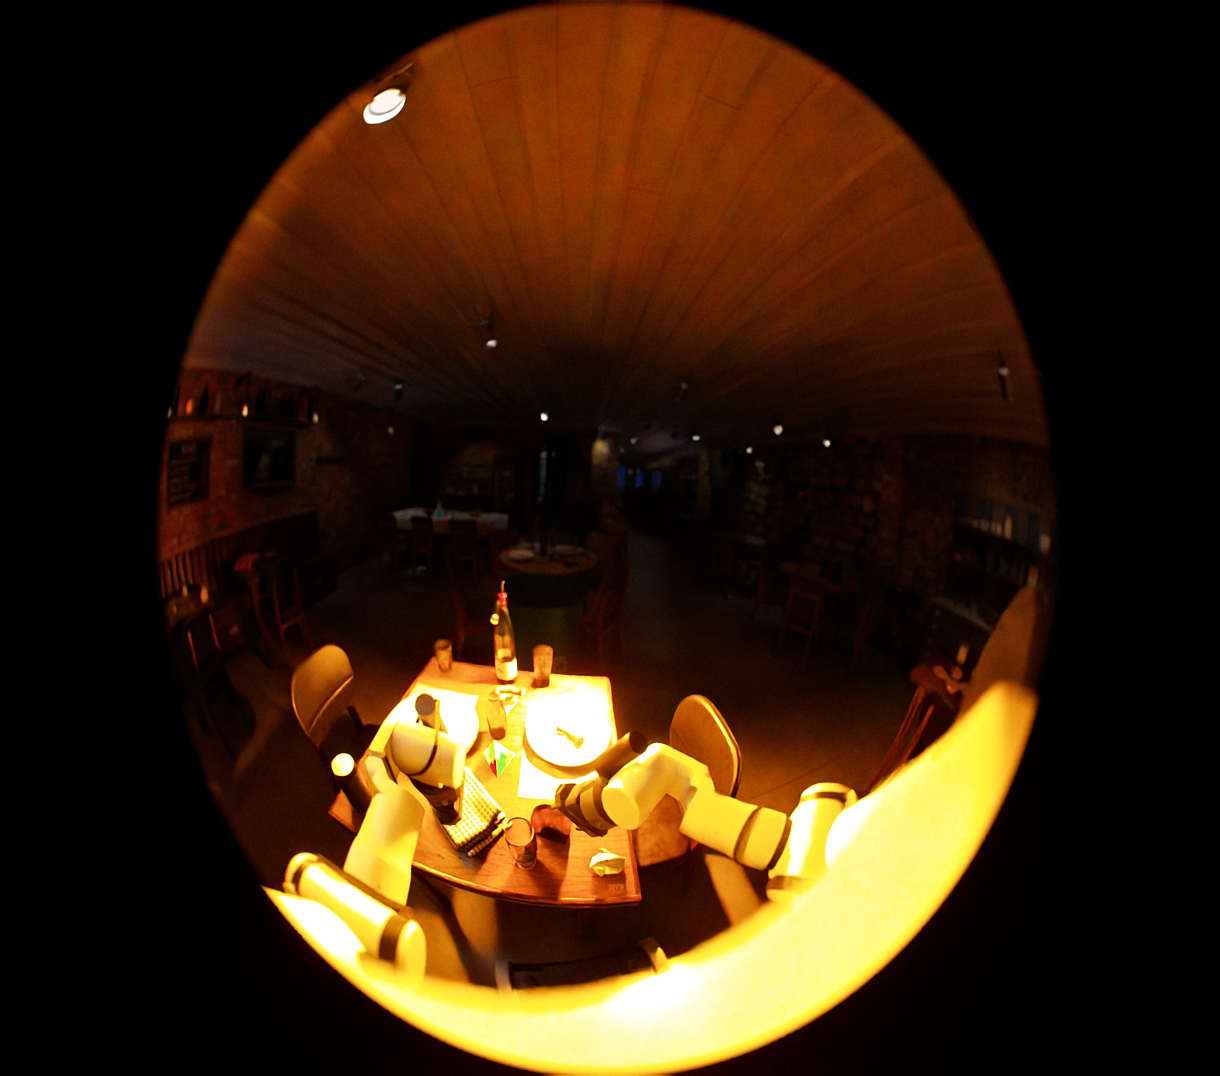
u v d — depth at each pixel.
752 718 1.837
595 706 0.949
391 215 0.676
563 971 0.318
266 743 0.517
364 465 3.829
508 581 1.993
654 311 1.999
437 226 0.898
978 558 1.005
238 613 0.878
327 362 1.966
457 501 6.926
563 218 1.058
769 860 0.179
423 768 0.246
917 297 0.586
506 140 0.508
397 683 1.723
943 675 0.642
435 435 6.573
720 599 4.277
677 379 3.519
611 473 7.617
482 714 0.818
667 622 3.448
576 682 1.069
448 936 0.368
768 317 1.637
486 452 7.327
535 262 1.435
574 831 0.498
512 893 0.321
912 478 2.108
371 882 0.083
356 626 2.205
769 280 1.265
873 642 2.591
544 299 1.903
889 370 1.440
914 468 2.058
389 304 1.498
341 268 0.827
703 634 3.181
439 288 1.494
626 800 0.281
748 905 0.585
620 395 4.620
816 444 4.148
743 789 1.251
